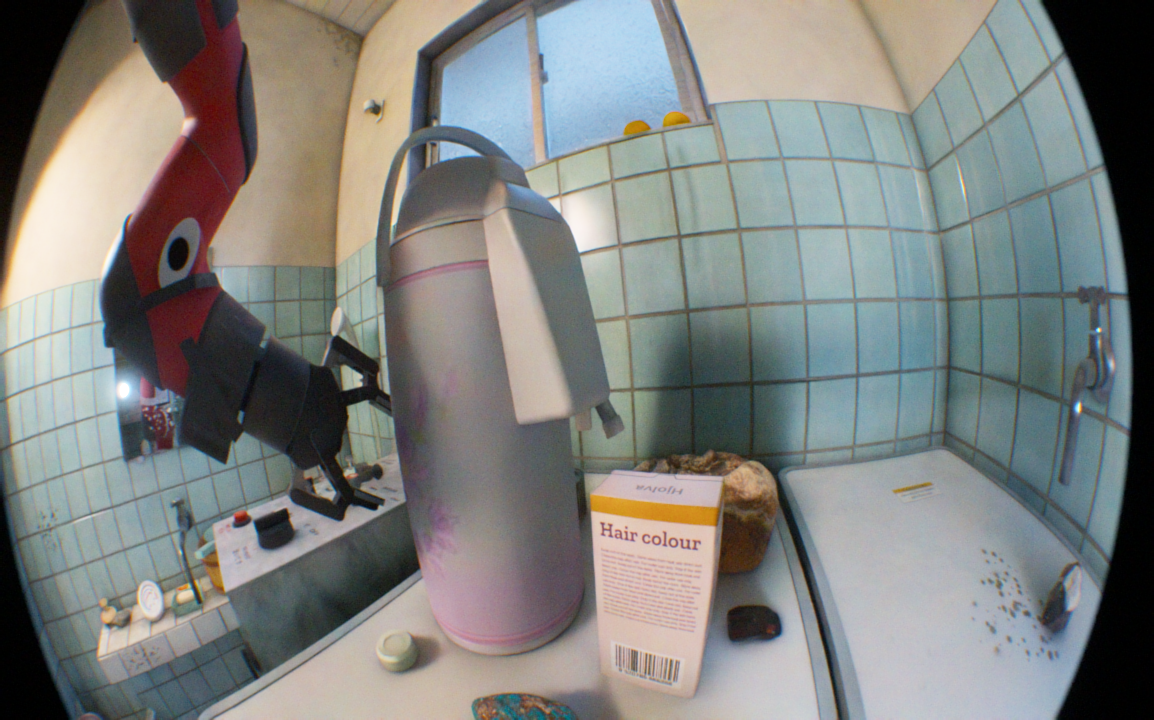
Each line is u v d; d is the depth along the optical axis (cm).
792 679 13.2
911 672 6.7
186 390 11.1
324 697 13.6
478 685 18.4
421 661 20.1
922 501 20.6
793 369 43.8
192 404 11.0
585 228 57.1
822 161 36.3
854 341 38.0
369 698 15.1
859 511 26.5
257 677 17.5
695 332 50.8
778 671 14.4
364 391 27.2
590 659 20.7
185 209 8.6
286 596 21.4
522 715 13.9
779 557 26.1
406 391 20.5
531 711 14.1
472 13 64.9
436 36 69.9
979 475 14.9
